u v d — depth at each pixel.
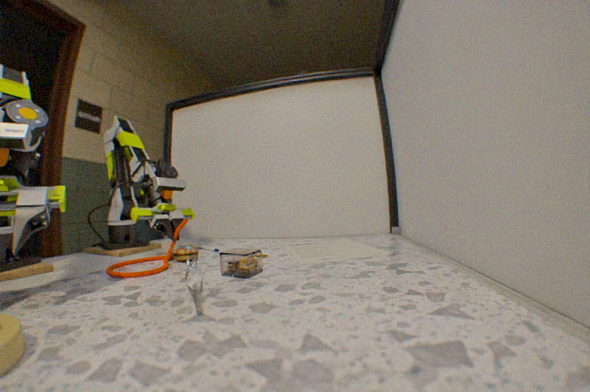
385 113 0.845
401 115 0.672
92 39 1.187
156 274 0.413
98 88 1.296
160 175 0.591
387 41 0.654
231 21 1.839
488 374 0.104
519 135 0.199
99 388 0.108
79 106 1.164
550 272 0.157
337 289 0.316
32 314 0.186
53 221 1.004
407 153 0.660
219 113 1.032
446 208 0.420
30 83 1.968
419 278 0.317
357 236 0.833
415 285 0.292
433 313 0.205
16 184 0.210
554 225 0.156
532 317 0.147
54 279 0.329
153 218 0.555
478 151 0.291
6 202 0.201
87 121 1.232
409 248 0.537
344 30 2.029
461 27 0.265
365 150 0.887
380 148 0.874
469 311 0.191
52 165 1.022
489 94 0.242
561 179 0.146
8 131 0.185
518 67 0.179
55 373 0.110
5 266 0.289
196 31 1.906
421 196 0.567
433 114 0.438
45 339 0.147
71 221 1.119
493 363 0.112
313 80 0.930
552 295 0.151
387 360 0.146
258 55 2.423
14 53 1.439
